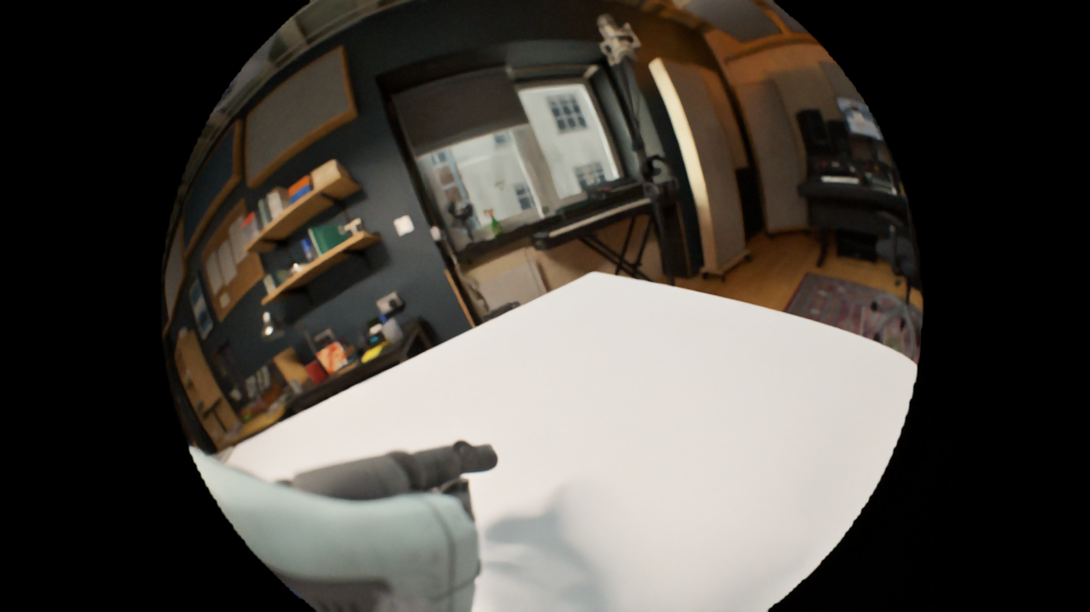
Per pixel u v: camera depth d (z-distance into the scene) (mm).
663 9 1053
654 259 2245
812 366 116
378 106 907
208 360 633
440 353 462
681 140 1400
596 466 145
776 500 62
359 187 987
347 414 336
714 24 693
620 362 244
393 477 55
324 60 556
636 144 829
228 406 743
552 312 450
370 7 439
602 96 1709
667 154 1611
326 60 564
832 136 651
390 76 898
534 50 1170
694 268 1984
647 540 84
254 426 554
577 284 556
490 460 106
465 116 1334
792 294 1128
